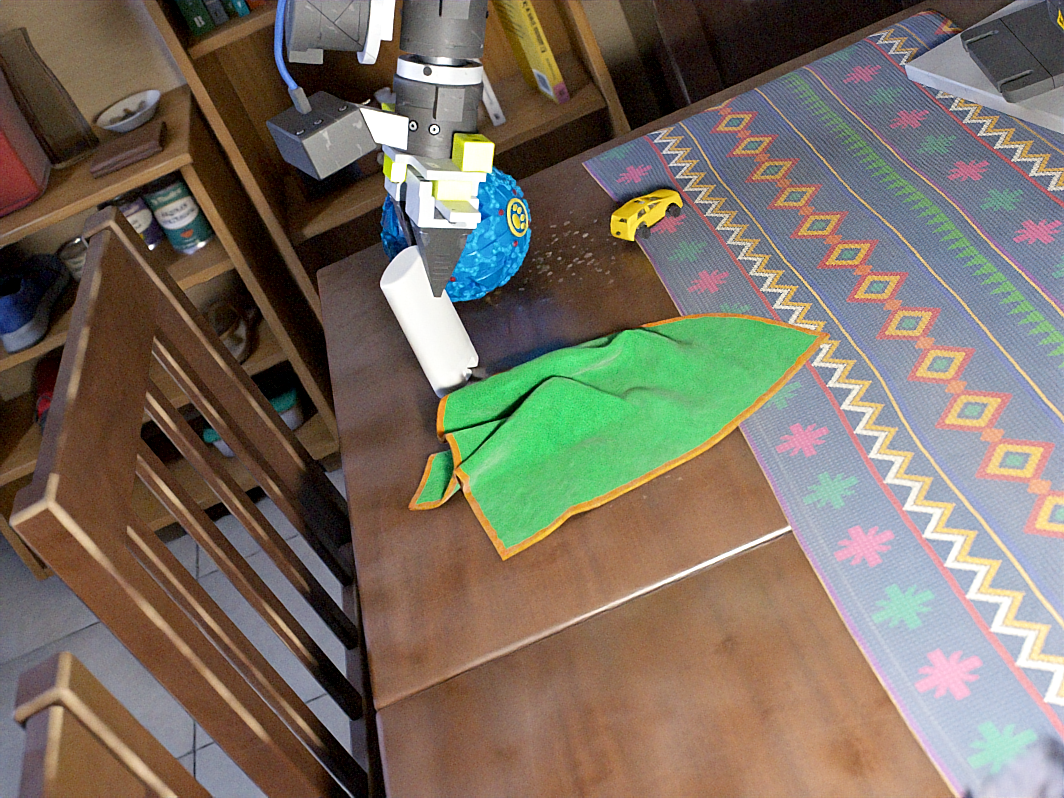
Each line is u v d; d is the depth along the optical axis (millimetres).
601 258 1219
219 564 1090
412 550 999
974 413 897
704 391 1013
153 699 2264
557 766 799
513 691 857
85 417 978
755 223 1169
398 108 1065
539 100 2438
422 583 967
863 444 911
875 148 1192
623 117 2358
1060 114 1098
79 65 2447
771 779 740
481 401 1052
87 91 2470
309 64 2501
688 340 1065
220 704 955
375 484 1078
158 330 1196
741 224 1175
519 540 961
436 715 865
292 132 1018
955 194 1096
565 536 951
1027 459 850
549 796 785
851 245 1093
